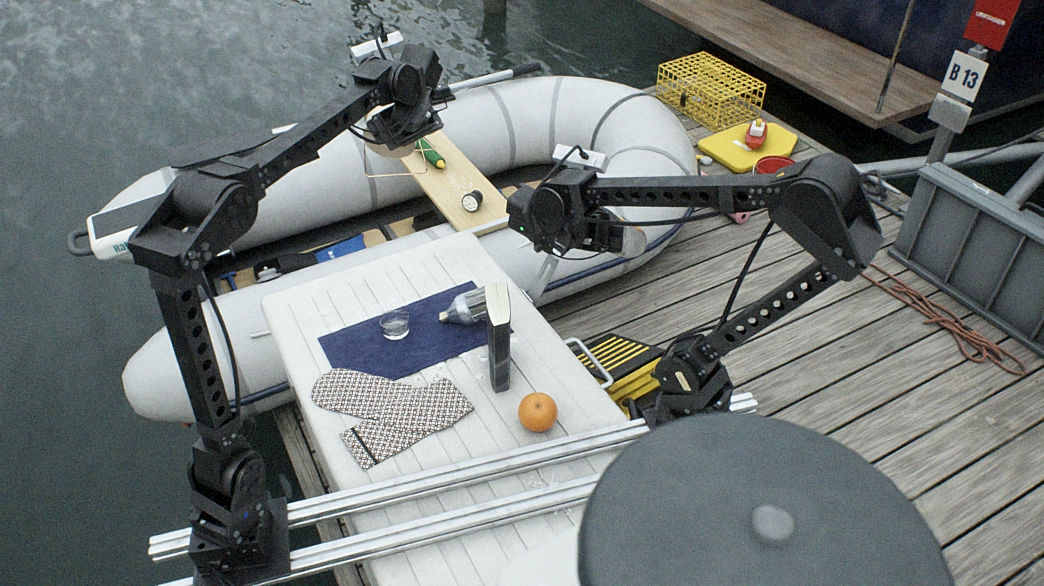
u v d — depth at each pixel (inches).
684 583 15.35
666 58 191.92
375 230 107.28
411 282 65.26
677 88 132.35
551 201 44.74
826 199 33.77
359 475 50.45
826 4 159.47
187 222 35.28
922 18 141.43
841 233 34.22
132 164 157.50
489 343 53.91
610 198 43.13
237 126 169.01
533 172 119.47
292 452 79.15
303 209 100.90
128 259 96.24
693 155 101.97
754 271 100.69
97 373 112.52
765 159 112.19
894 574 15.53
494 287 53.97
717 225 107.90
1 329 120.16
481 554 45.83
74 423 105.37
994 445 78.18
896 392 83.82
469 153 108.97
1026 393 83.37
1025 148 129.97
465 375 57.10
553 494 47.77
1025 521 71.51
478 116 108.88
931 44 141.55
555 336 60.17
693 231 106.93
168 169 96.90
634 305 95.45
